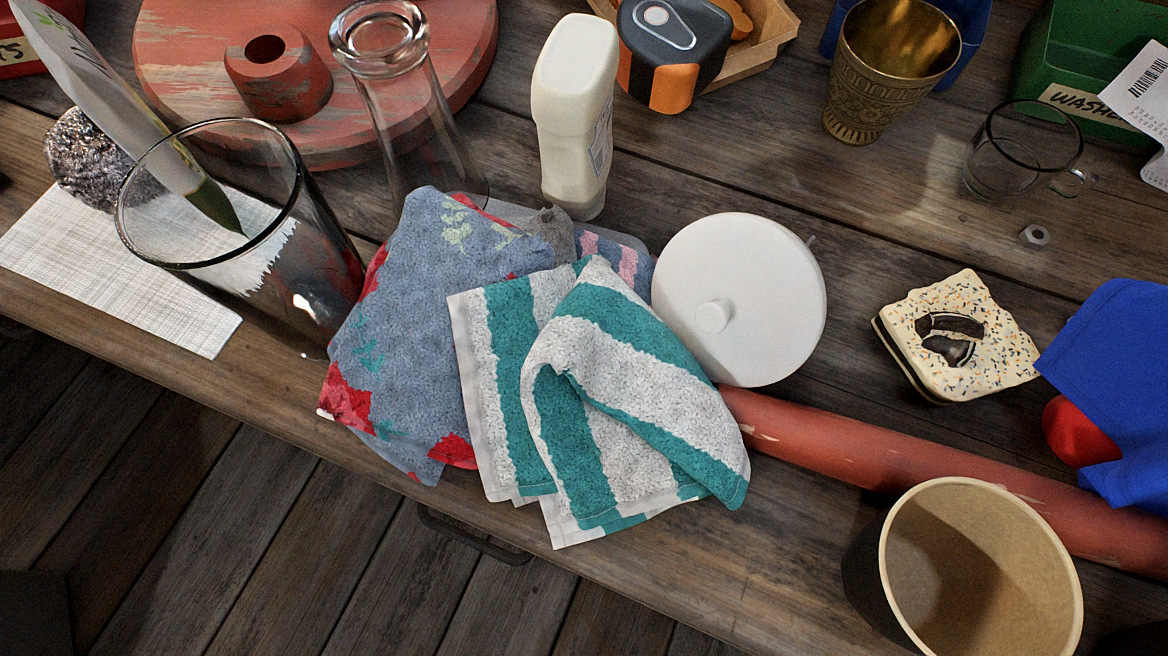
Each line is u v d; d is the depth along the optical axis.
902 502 0.302
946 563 0.364
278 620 1.158
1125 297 0.325
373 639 1.145
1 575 1.049
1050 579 0.301
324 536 1.218
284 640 1.144
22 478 1.262
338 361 0.371
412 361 0.356
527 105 0.528
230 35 0.512
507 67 0.546
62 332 0.441
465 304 0.337
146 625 1.154
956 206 0.487
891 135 0.516
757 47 0.494
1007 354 0.392
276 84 0.445
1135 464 0.316
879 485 0.371
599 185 0.439
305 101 0.467
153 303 0.448
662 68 0.423
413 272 0.372
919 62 0.479
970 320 0.388
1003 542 0.324
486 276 0.360
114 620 1.158
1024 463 0.406
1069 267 0.465
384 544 1.212
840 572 0.378
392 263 0.374
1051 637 0.289
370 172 0.499
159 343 0.438
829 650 0.361
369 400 0.366
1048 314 0.450
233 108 0.481
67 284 0.454
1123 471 0.317
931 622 0.360
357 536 1.218
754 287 0.360
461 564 1.198
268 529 1.223
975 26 0.528
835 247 0.472
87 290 0.452
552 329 0.341
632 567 0.379
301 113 0.471
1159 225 0.481
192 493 1.251
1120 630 0.353
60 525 1.226
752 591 0.373
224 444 1.291
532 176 0.498
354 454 0.406
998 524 0.321
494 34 0.533
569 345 0.336
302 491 1.260
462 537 0.491
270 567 1.195
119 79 0.350
